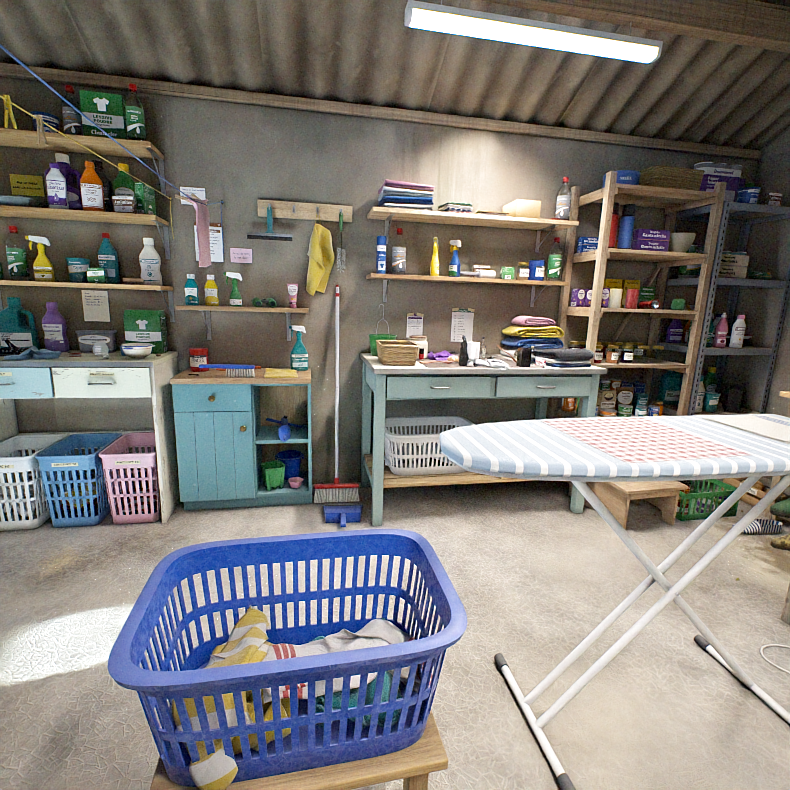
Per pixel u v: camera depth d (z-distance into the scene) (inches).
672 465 39.43
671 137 116.21
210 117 96.33
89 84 90.56
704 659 63.22
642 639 66.64
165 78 94.80
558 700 51.41
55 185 86.82
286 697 31.38
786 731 52.76
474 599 74.38
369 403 112.59
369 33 87.83
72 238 96.18
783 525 103.75
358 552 41.74
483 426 49.47
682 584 50.75
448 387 91.74
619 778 46.88
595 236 118.33
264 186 101.07
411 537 41.39
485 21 75.42
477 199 110.56
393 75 95.80
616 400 119.92
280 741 29.17
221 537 90.80
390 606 72.02
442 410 120.44
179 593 36.96
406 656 27.90
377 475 94.78
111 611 68.85
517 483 122.97
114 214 88.76
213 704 30.77
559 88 101.78
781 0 86.52
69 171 90.86
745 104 109.24
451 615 31.31
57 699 53.80
